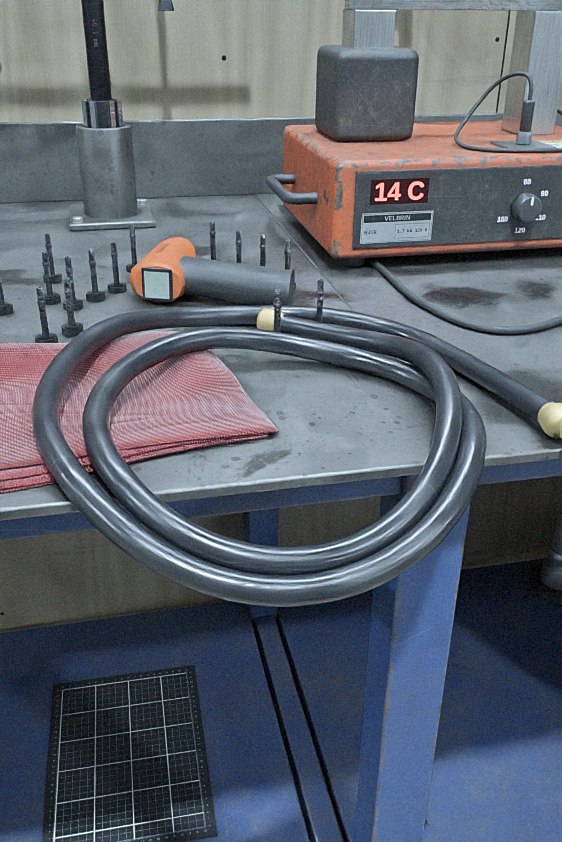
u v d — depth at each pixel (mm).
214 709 1220
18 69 1025
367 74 825
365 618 1401
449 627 622
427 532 440
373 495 557
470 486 459
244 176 1115
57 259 847
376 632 654
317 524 1464
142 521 434
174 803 1076
